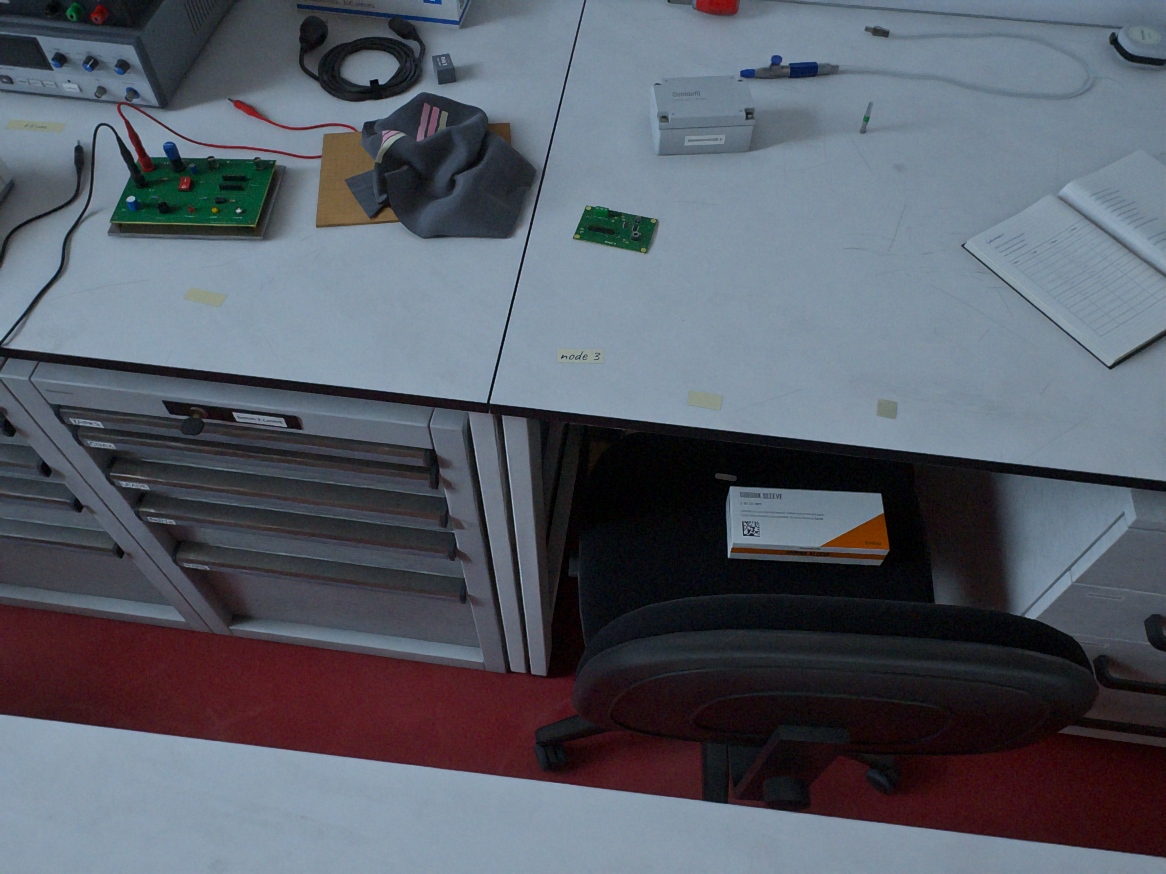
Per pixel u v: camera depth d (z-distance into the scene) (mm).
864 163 1155
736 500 1219
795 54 1283
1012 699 727
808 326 1005
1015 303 1024
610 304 1023
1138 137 1185
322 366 973
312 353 983
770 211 1107
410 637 1689
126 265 1055
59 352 983
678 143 1148
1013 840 736
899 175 1143
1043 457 911
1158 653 1257
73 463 1252
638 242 1073
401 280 1042
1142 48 1241
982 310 1019
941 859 728
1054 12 1314
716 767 1501
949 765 1622
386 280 1042
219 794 754
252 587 1595
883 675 687
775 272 1050
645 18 1332
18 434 1256
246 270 1051
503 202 1095
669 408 943
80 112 1209
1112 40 1271
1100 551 1071
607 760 1626
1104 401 949
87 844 733
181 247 1071
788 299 1027
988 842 735
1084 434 926
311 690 1696
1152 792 1598
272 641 1748
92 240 1077
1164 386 960
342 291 1033
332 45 1294
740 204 1113
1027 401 949
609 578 1207
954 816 1575
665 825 742
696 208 1109
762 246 1074
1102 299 1013
